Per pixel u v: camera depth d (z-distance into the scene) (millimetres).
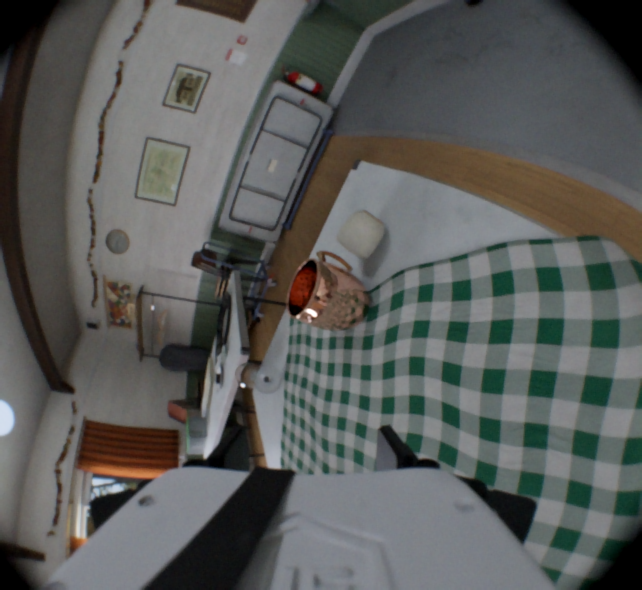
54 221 1722
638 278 69
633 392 62
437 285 243
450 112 950
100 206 2057
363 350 337
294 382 508
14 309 1245
